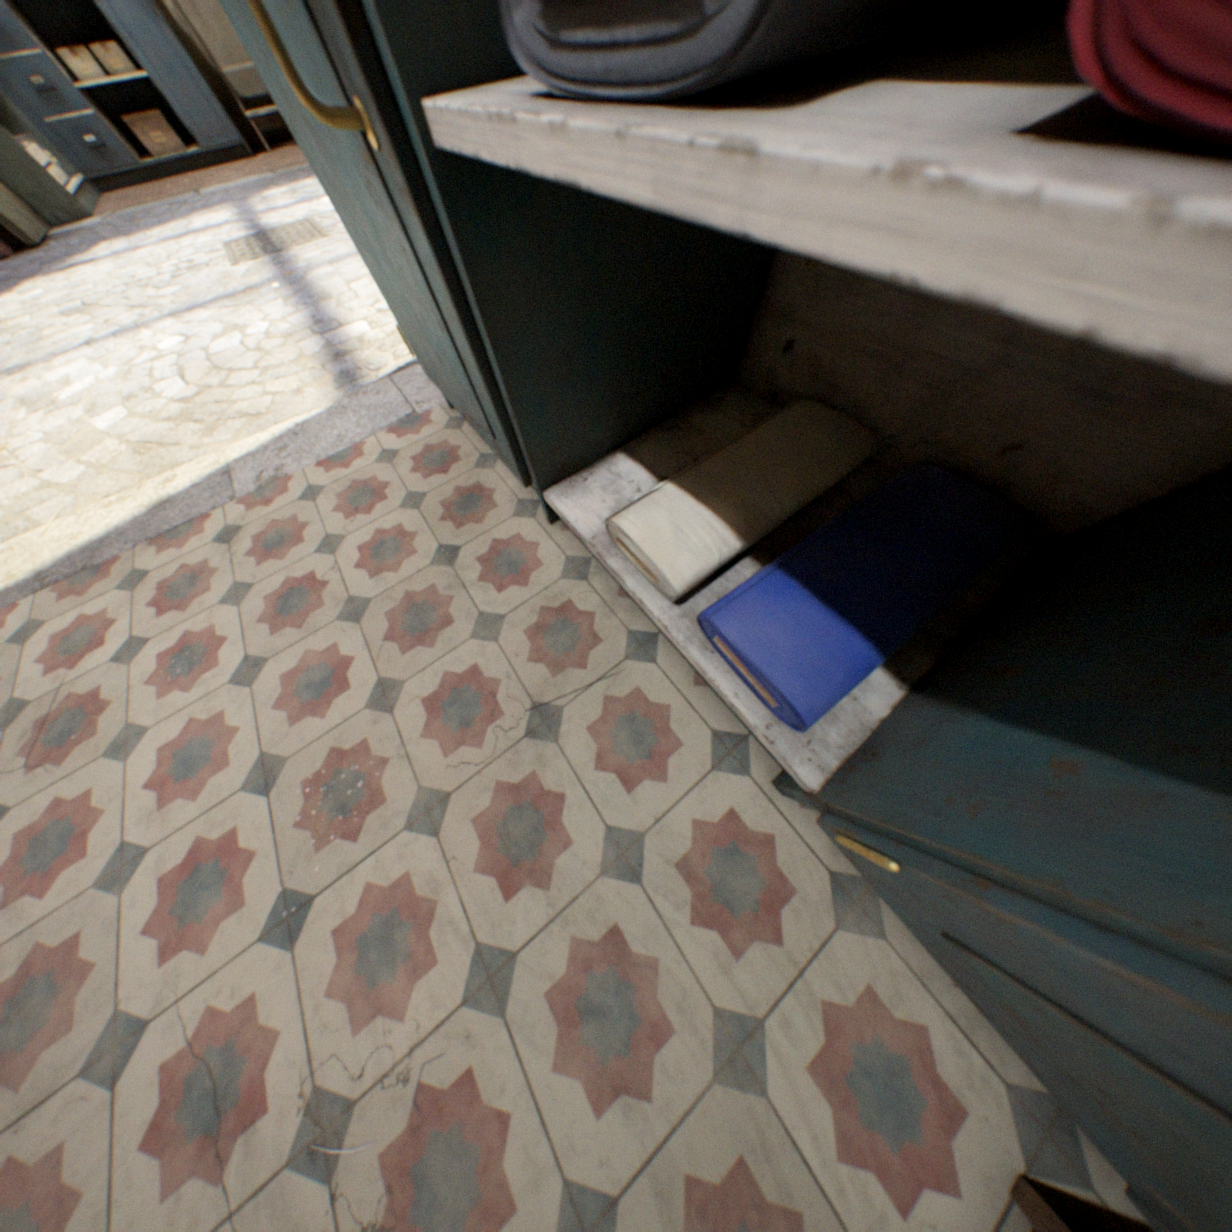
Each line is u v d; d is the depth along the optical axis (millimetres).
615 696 435
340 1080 292
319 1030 309
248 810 405
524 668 464
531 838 368
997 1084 260
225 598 567
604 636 477
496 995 310
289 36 226
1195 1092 108
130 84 2599
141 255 1655
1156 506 290
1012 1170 240
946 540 346
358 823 389
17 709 496
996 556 343
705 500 400
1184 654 167
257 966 334
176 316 1221
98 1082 303
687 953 313
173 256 1603
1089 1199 231
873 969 297
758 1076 274
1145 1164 152
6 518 728
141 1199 268
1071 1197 233
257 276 1366
